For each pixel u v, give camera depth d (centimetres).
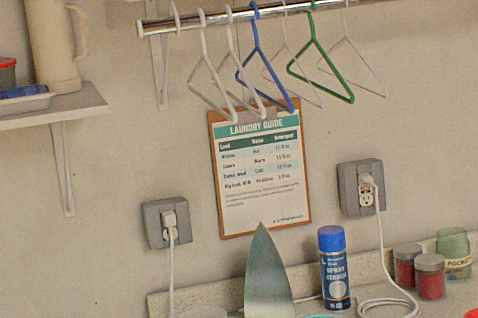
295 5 206.7
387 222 255.7
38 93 200.8
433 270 237.8
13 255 233.8
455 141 255.5
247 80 197.5
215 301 245.1
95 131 232.3
